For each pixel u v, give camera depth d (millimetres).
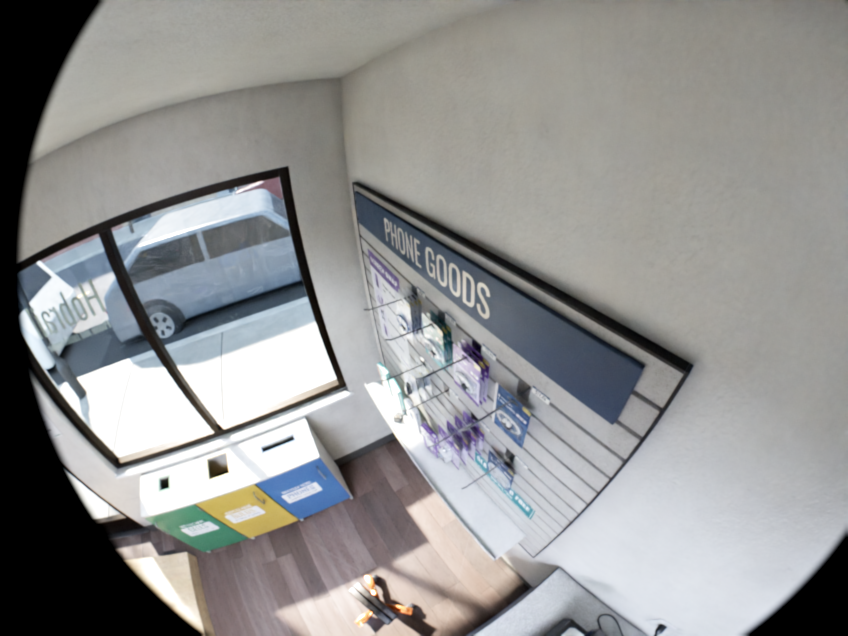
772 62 153
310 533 1354
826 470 151
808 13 101
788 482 194
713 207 252
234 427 1285
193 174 813
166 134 684
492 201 533
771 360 224
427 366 1016
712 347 284
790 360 204
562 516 608
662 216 303
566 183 398
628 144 309
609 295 392
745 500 245
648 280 338
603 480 459
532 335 500
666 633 363
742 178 218
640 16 235
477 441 853
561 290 462
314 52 570
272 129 957
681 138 258
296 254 1264
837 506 122
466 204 598
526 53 372
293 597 920
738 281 246
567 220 416
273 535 1264
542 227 457
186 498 844
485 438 819
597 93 316
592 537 558
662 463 366
